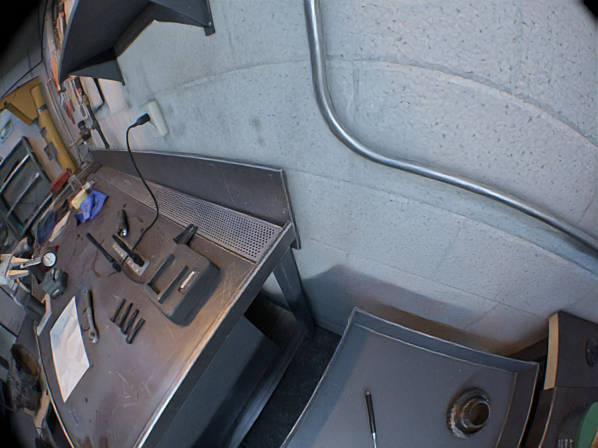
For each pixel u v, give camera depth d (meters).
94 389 0.249
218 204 0.621
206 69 0.306
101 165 1.231
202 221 0.581
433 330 0.612
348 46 0.202
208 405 0.497
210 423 0.523
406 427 0.267
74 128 1.280
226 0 0.186
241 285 0.406
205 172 0.525
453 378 0.307
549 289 0.262
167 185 0.732
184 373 0.296
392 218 0.380
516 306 0.347
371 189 0.360
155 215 0.609
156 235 0.546
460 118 0.202
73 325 0.353
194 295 0.386
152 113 0.436
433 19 0.130
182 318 0.366
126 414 0.231
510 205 0.216
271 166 0.410
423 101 0.213
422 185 0.302
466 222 0.302
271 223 0.547
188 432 0.418
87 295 0.402
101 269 0.484
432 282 0.451
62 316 0.368
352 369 0.358
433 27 0.138
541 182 0.179
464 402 0.259
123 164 0.885
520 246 0.261
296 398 0.940
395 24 0.156
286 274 0.592
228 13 0.205
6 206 0.799
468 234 0.313
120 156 0.826
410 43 0.166
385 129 0.269
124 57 0.333
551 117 0.120
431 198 0.309
